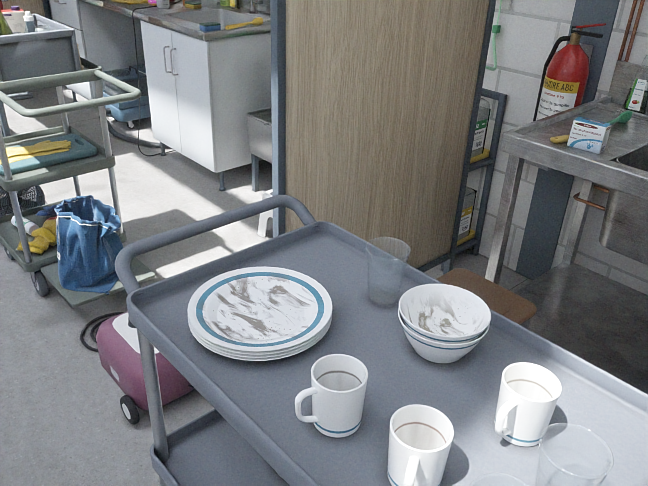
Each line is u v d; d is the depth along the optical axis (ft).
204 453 4.003
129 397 6.385
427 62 6.888
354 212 7.070
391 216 7.591
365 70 6.277
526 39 8.127
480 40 7.390
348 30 5.906
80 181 11.861
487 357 3.118
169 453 3.994
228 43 10.516
